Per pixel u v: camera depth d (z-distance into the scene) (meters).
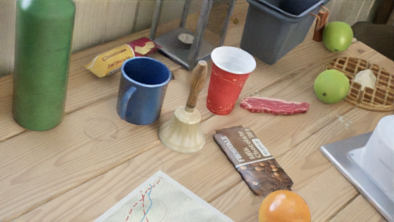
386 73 1.304
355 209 0.965
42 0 0.808
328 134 1.107
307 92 1.201
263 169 0.976
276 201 0.834
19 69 0.877
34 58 0.853
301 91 1.199
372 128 1.153
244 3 1.444
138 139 0.982
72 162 0.909
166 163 0.952
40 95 0.896
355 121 1.159
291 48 1.297
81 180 0.884
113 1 1.163
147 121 1.004
